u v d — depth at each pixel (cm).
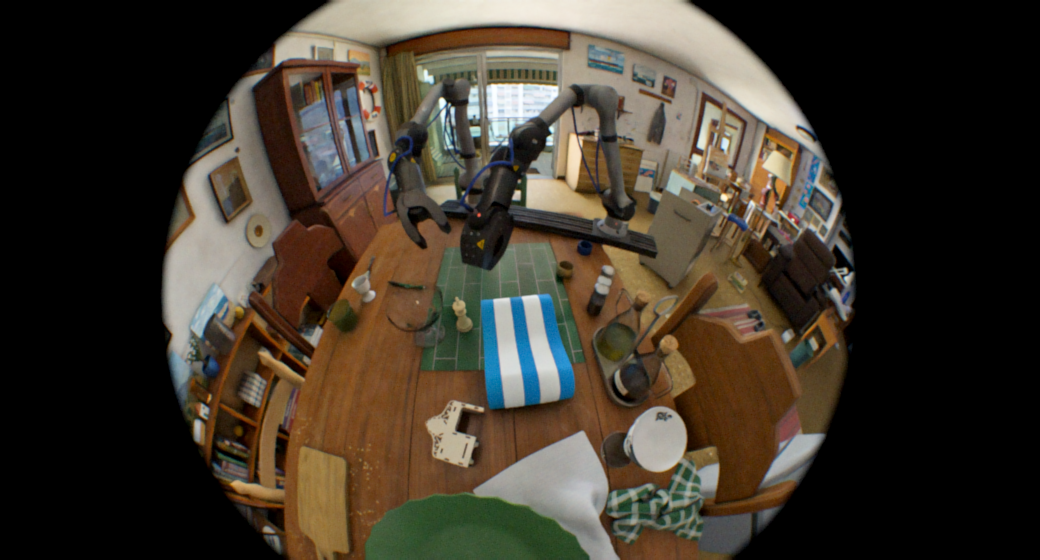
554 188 295.8
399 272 63.1
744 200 279.5
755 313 133.2
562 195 278.2
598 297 49.9
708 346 30.1
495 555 16.0
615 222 65.7
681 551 12.5
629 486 25.6
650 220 241.2
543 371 34.7
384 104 206.4
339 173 132.2
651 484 23.6
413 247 71.7
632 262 182.2
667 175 305.2
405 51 150.6
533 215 78.1
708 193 152.8
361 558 13.7
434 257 67.3
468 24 127.0
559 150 288.8
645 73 174.5
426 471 29.0
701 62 95.9
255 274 79.2
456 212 80.8
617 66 176.0
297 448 26.4
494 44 161.8
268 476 17.8
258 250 80.4
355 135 145.2
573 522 20.5
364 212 157.0
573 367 42.7
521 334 41.3
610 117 38.8
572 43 158.6
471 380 41.3
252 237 73.4
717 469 51.8
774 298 147.4
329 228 61.1
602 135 44.7
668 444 22.0
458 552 16.0
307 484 20.8
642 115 231.7
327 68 64.0
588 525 19.5
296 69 39.8
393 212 45.0
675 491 22.3
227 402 42.3
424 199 43.2
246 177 57.1
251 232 71.9
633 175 259.2
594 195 283.7
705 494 38.6
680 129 235.1
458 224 80.7
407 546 14.1
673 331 41.0
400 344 46.5
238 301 60.9
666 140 256.2
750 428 16.6
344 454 28.6
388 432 33.2
